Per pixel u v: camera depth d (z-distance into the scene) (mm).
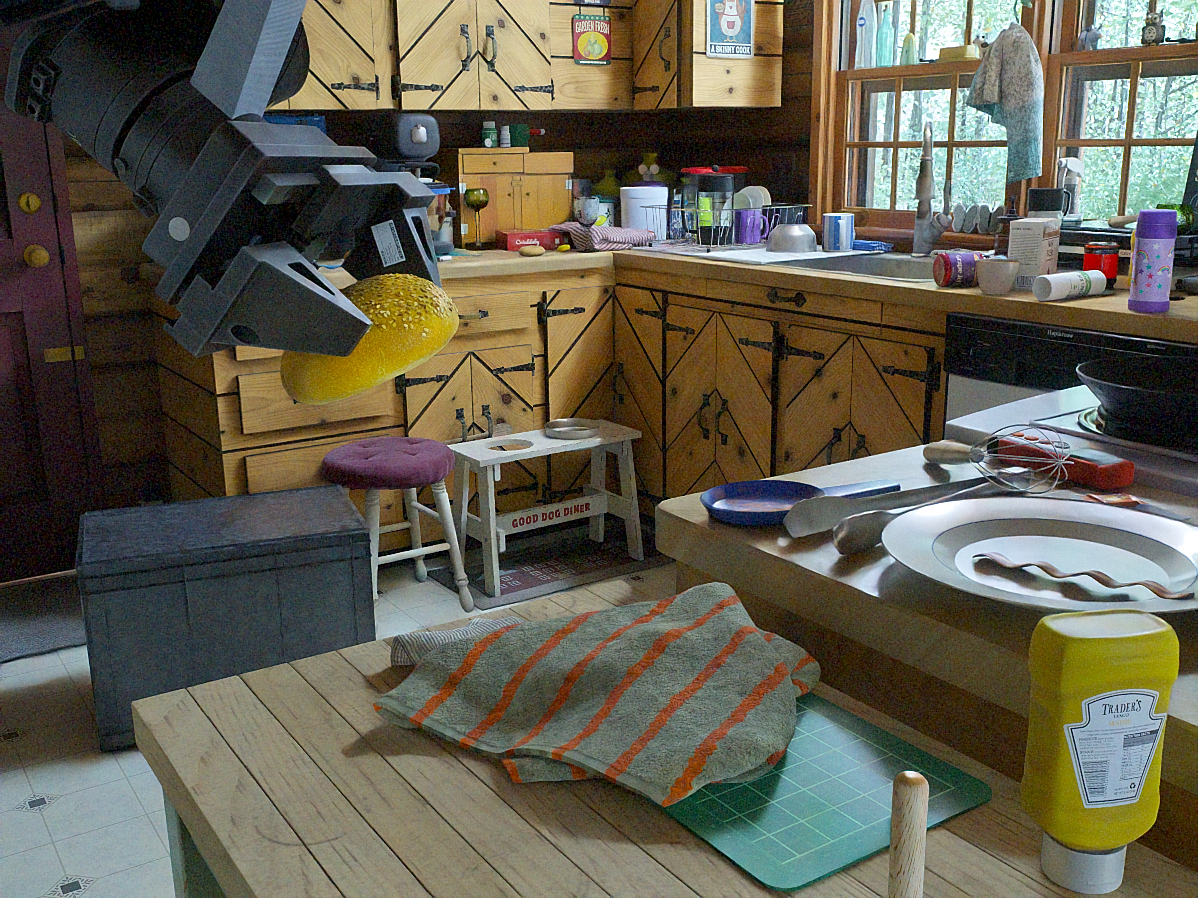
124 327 3538
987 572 907
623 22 3845
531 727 795
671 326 3483
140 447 3635
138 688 2526
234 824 707
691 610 897
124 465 3634
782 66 3838
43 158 3314
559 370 3660
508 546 3799
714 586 922
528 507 3728
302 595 2608
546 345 3621
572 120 4229
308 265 444
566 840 686
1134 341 2247
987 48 3237
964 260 2663
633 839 686
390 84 3460
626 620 885
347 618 2658
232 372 3126
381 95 3452
